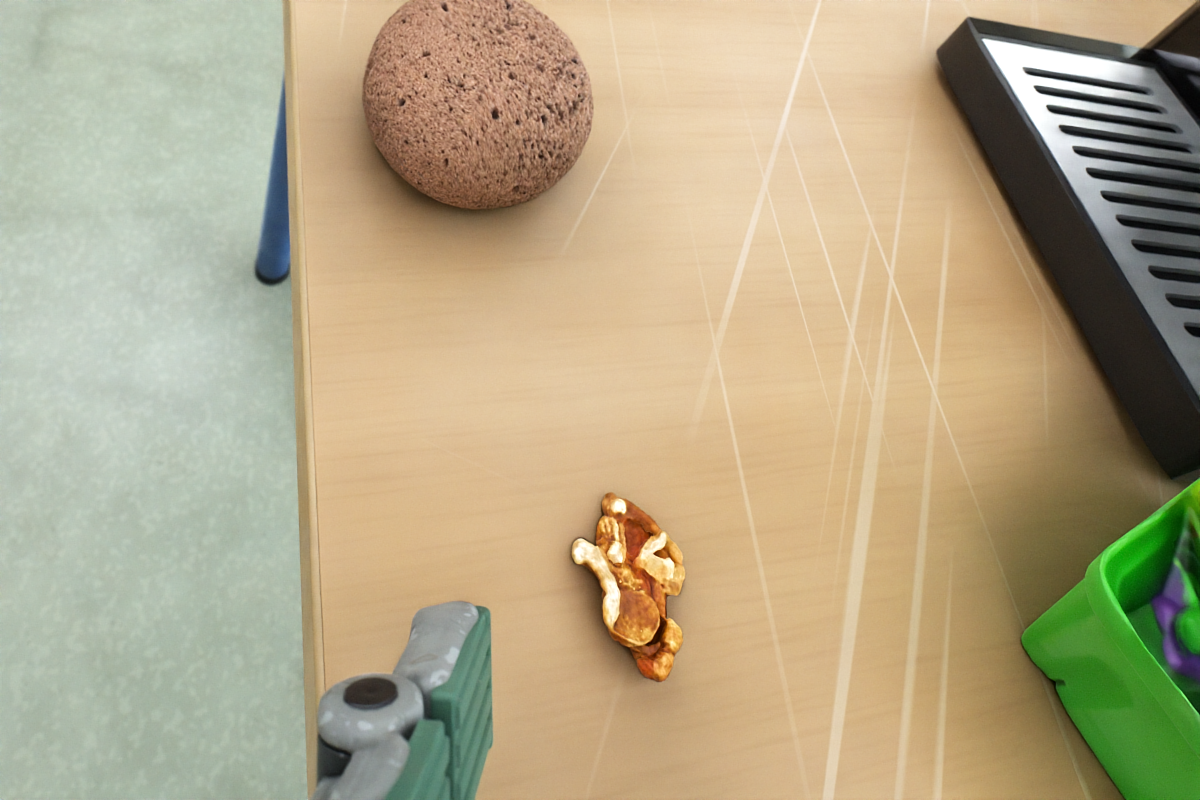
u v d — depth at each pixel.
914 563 0.242
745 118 0.349
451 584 0.210
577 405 0.249
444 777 0.114
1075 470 0.275
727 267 0.296
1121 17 0.480
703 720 0.204
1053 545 0.256
